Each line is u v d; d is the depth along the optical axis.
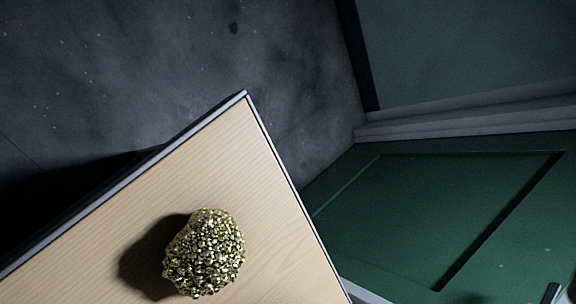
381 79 1.198
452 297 0.597
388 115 1.298
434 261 0.699
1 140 0.773
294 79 1.141
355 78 1.286
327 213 1.108
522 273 0.558
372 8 1.032
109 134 0.891
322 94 1.229
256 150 0.211
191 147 0.187
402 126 1.152
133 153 0.943
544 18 0.734
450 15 0.876
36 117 0.793
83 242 0.174
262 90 1.090
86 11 0.771
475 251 0.661
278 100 1.137
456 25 0.882
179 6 0.870
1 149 0.779
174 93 0.944
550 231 0.589
